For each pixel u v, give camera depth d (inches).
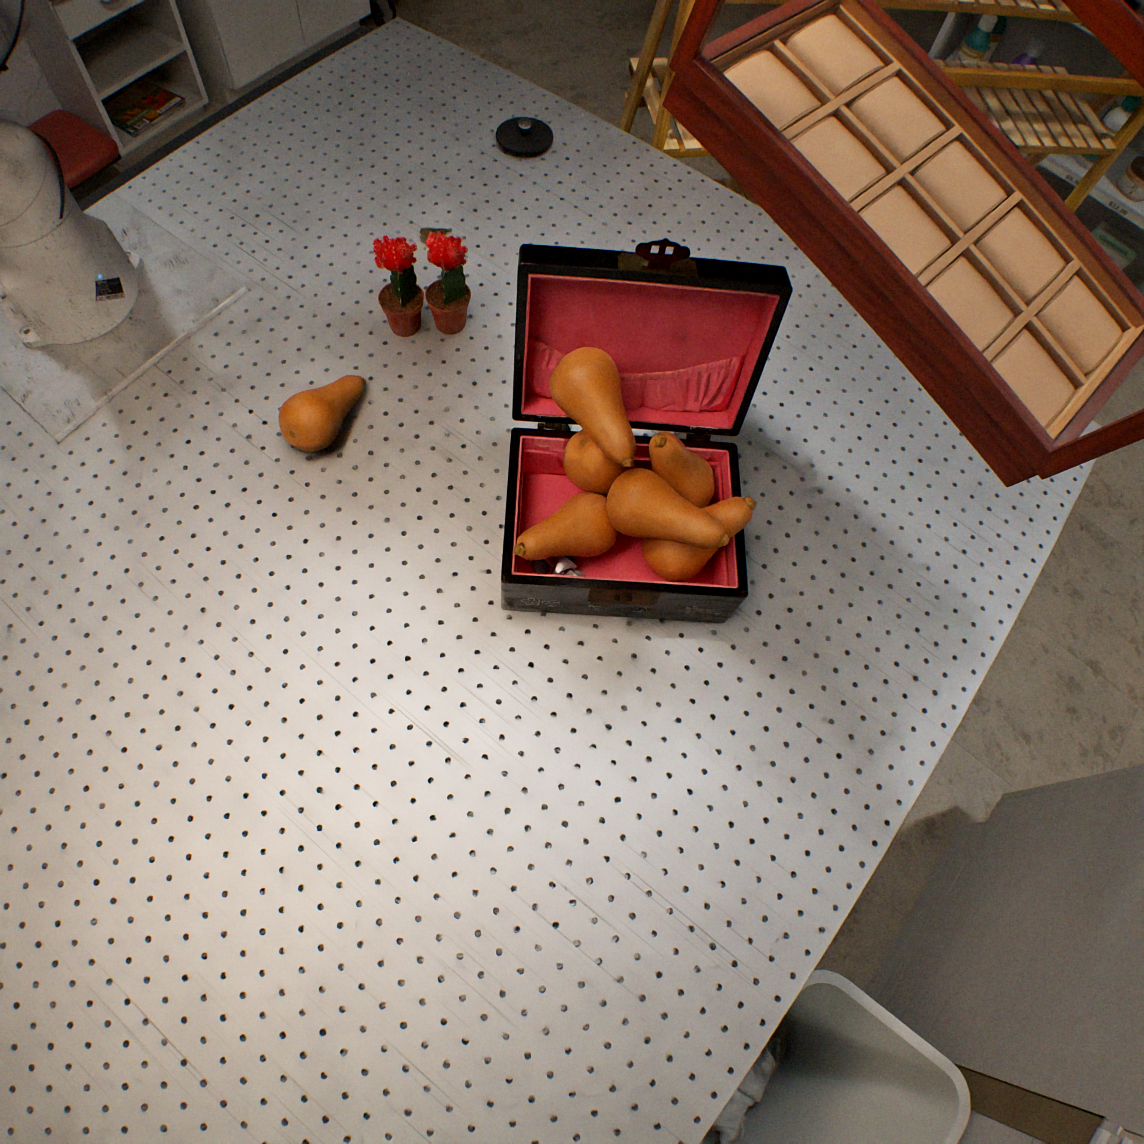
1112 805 42.45
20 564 29.09
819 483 32.03
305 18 84.61
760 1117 47.38
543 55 95.25
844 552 30.81
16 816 25.35
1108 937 35.33
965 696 28.64
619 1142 22.50
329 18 87.24
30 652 27.66
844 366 34.60
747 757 27.40
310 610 28.82
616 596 26.93
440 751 27.01
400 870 25.41
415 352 33.72
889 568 30.63
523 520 30.23
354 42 42.95
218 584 29.06
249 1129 22.13
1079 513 71.27
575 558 29.69
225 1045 23.03
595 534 27.55
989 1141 32.57
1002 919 44.95
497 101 41.02
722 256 36.94
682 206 38.23
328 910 24.80
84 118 80.05
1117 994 32.13
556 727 27.53
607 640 28.89
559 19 98.99
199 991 23.61
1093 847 41.49
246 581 29.16
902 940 54.42
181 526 29.94
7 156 24.72
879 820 26.70
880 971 54.04
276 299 34.64
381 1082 22.88
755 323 25.70
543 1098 22.92
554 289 24.95
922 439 33.23
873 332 35.54
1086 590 67.98
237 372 32.94
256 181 37.76
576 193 38.22
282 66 89.89
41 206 27.17
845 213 15.26
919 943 51.95
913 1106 35.53
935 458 32.87
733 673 28.60
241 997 23.72
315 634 28.46
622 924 25.05
